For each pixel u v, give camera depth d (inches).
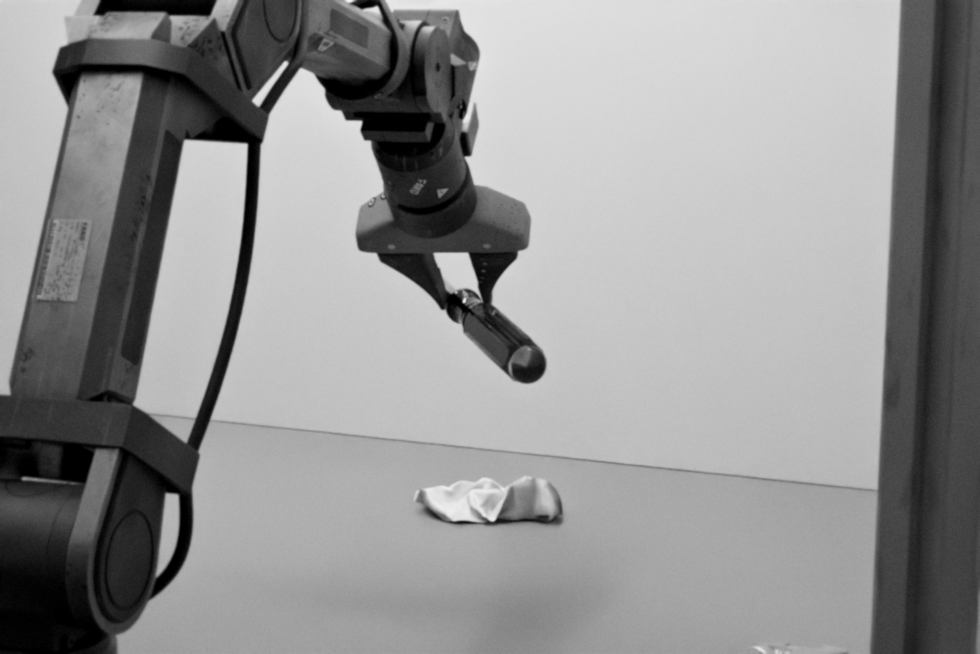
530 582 48.70
